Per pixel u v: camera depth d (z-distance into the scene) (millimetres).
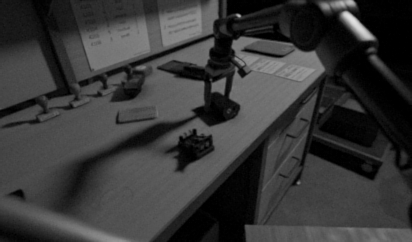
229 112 697
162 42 1177
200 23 1340
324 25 290
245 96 831
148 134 671
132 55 1070
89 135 679
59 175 553
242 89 877
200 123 705
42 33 785
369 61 270
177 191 499
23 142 666
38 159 603
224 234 1175
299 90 850
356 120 1670
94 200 489
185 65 994
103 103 835
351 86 287
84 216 459
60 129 711
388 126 255
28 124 743
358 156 1667
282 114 745
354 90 285
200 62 1132
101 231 165
